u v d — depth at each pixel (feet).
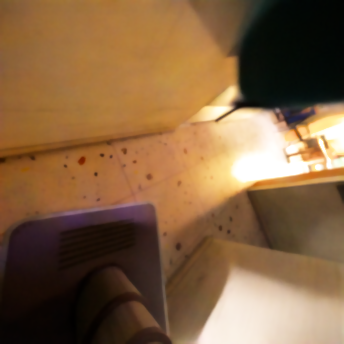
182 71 1.847
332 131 14.286
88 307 1.166
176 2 1.041
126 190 3.015
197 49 1.579
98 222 1.775
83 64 1.210
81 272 1.551
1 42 0.864
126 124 2.709
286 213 5.477
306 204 4.932
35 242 1.402
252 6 1.334
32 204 2.094
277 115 15.375
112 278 1.431
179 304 2.473
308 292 1.897
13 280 1.259
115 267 1.718
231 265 2.820
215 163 5.413
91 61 1.213
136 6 0.966
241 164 6.780
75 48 1.064
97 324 0.980
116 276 1.479
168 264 3.145
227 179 5.634
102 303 1.111
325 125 12.513
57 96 1.422
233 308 2.075
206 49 1.636
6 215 1.914
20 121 1.544
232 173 6.010
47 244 1.449
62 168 2.434
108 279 1.414
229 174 5.835
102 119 2.186
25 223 1.395
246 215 5.784
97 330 0.959
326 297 1.774
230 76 2.538
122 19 1.006
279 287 2.096
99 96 1.668
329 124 12.325
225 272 2.720
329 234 4.720
